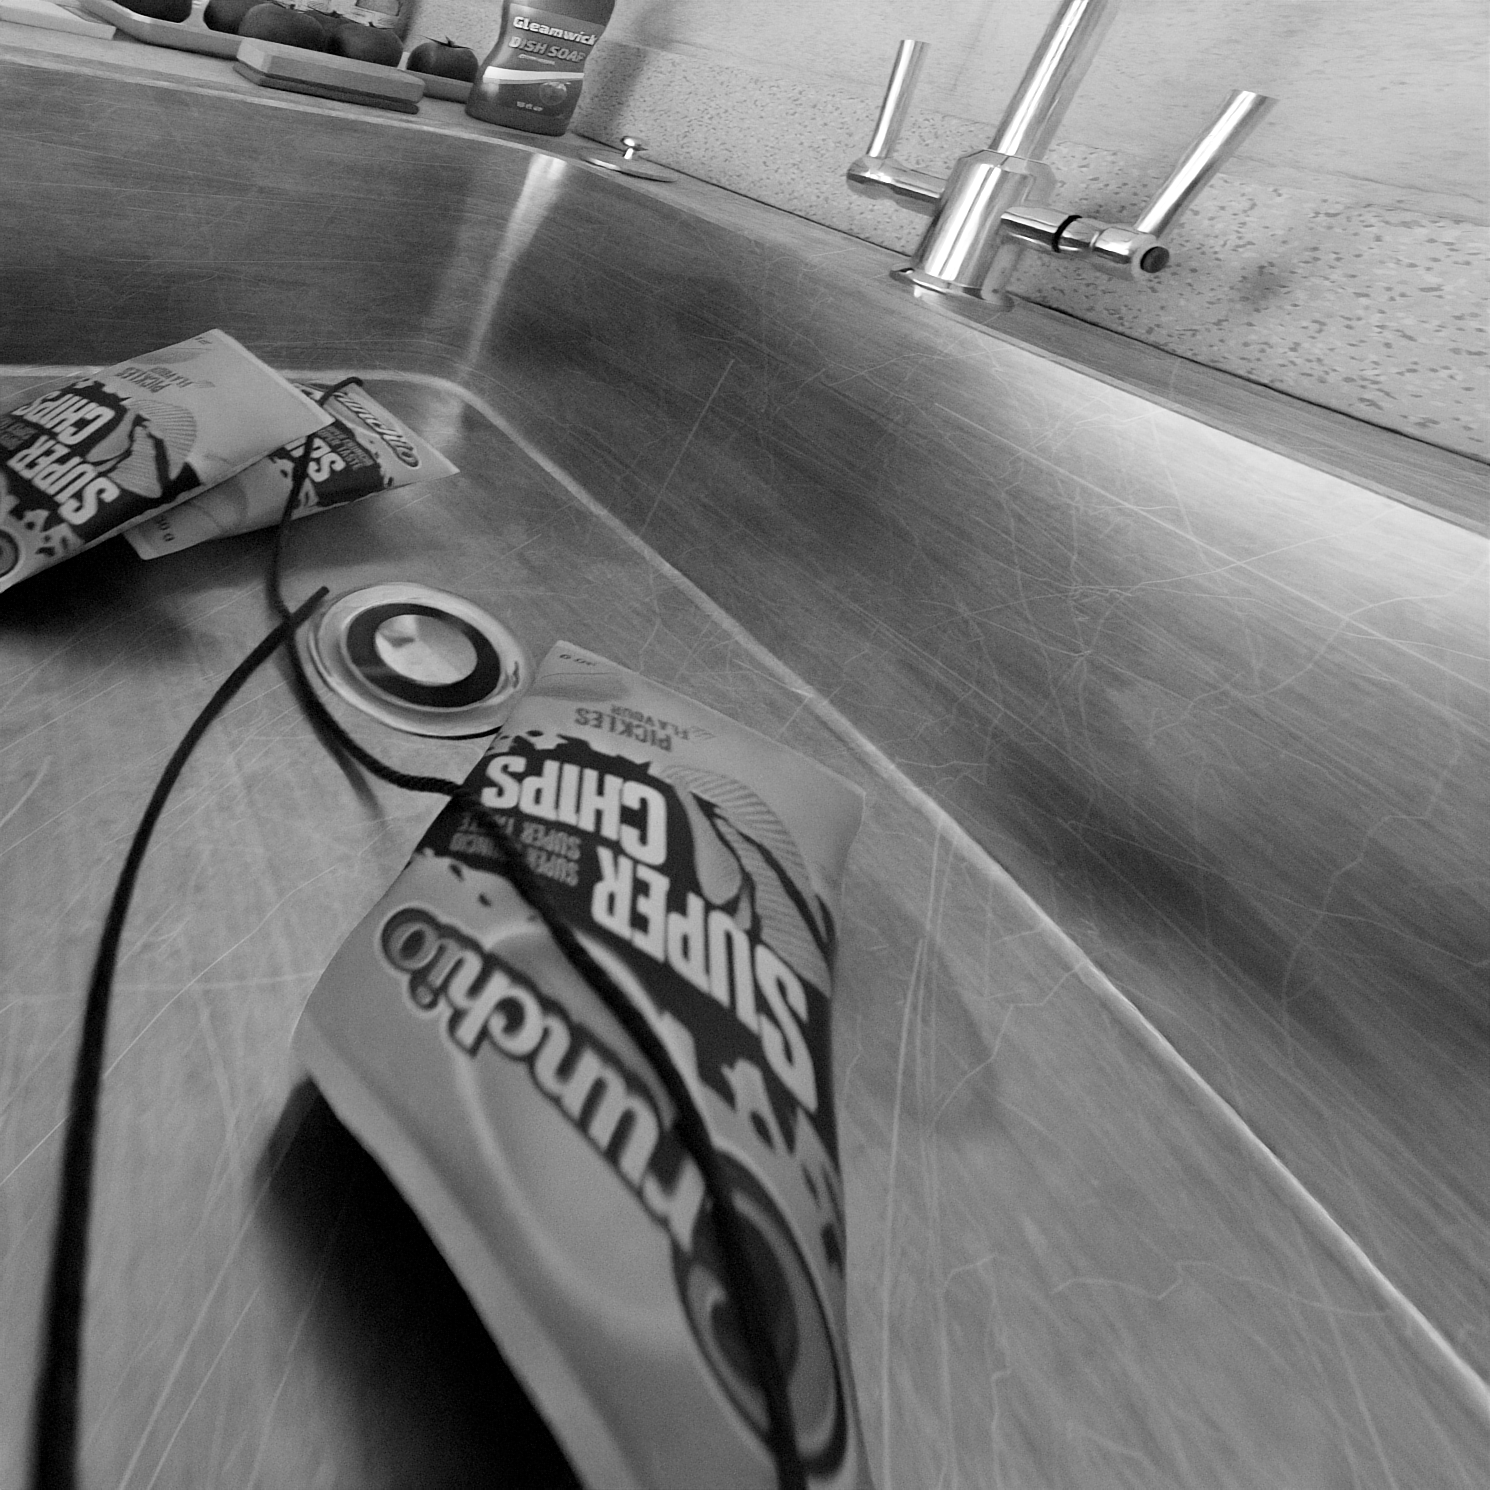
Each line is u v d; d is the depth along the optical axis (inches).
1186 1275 12.97
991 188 19.00
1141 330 20.14
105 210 22.91
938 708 16.62
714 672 18.12
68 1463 9.51
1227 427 14.66
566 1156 10.32
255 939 11.87
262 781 13.53
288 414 17.90
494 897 11.60
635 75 33.08
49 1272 10.09
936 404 17.65
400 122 25.98
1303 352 18.33
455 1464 10.07
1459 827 13.13
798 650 18.57
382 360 27.53
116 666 14.81
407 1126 10.45
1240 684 14.16
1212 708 14.32
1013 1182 12.77
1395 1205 13.73
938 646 16.78
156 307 24.09
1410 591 13.32
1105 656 15.14
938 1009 13.79
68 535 15.67
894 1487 10.95
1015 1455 11.42
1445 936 13.25
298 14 33.96
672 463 21.74
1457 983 13.25
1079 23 18.74
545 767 13.06
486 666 16.66
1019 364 16.77
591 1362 9.86
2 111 21.38
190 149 23.45
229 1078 10.97
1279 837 13.94
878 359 18.67
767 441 20.05
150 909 11.90
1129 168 20.82
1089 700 15.21
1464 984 13.22
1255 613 14.12
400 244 26.83
